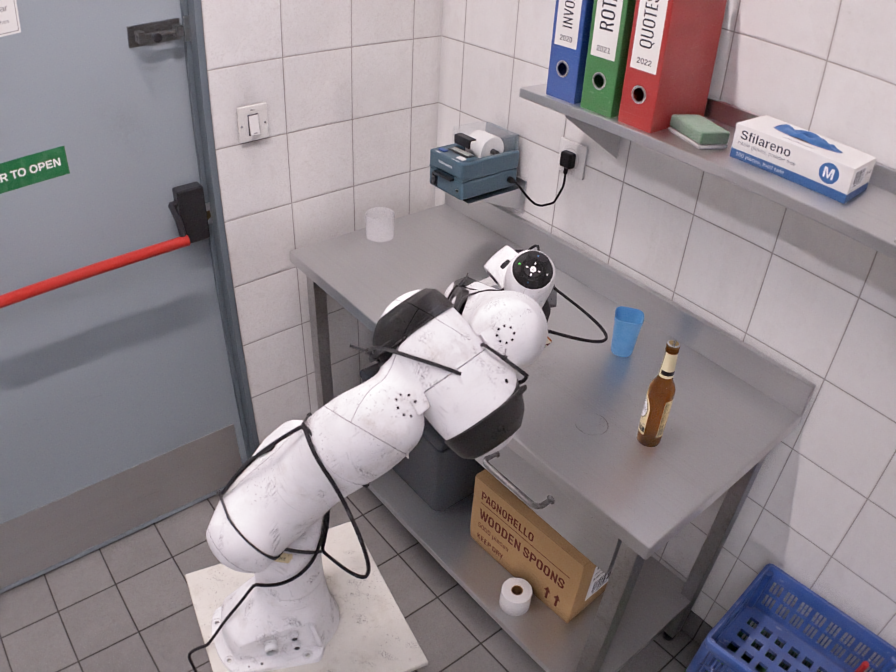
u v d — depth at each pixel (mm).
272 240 1868
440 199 2165
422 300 802
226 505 868
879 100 1057
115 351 1764
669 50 1128
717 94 1308
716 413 1389
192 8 1410
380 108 1881
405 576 2068
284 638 1058
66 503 1870
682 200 1470
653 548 1114
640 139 1212
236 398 2110
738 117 1276
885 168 1081
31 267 1499
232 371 2040
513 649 1882
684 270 1533
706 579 1753
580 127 1429
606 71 1231
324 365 2035
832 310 1274
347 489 829
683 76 1199
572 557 1587
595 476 1231
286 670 1065
